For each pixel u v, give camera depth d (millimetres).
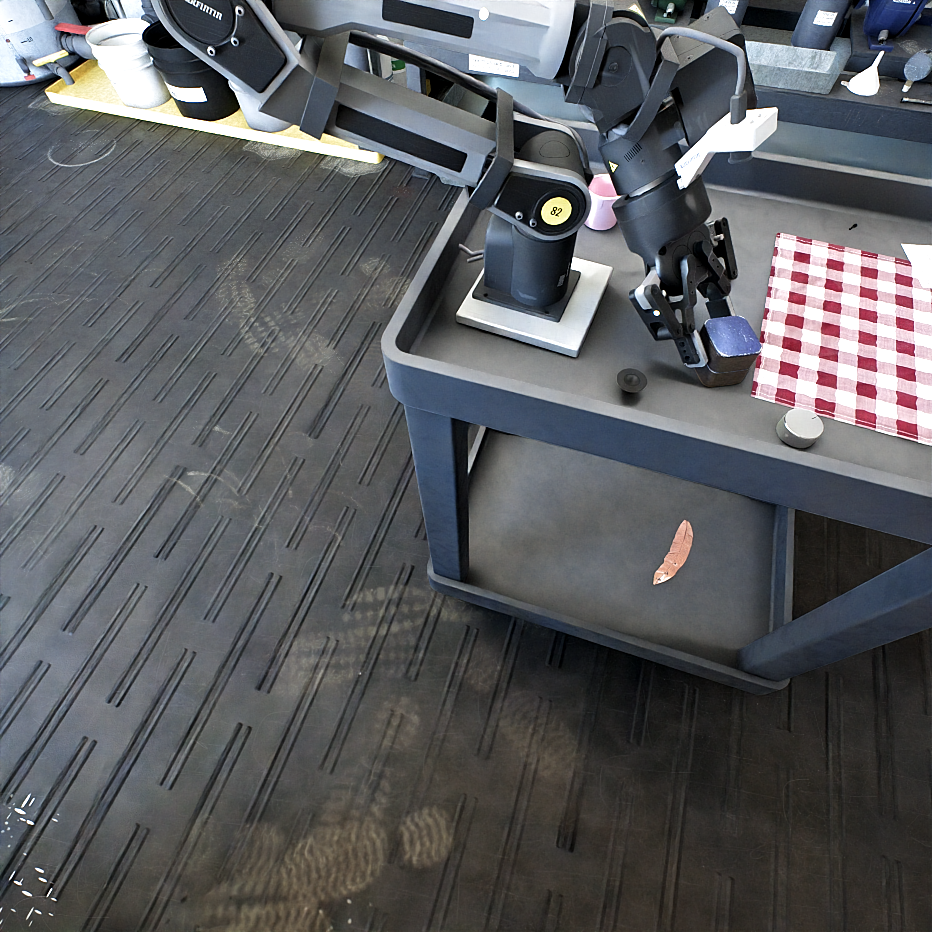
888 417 525
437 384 515
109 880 985
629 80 394
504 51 385
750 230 672
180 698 1141
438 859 998
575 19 376
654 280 486
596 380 552
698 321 593
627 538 1126
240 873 989
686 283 492
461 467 703
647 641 976
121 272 1818
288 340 1658
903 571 615
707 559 1102
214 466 1430
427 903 966
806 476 458
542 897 969
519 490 1185
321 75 388
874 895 968
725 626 1033
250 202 2010
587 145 725
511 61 395
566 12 371
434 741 1097
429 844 1010
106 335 1672
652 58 383
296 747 1093
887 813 1031
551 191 458
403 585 1263
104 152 2183
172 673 1167
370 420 1503
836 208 691
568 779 1062
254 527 1340
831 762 1075
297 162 2140
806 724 1109
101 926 952
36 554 1307
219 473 1419
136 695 1145
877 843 1007
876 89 1498
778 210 691
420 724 1113
